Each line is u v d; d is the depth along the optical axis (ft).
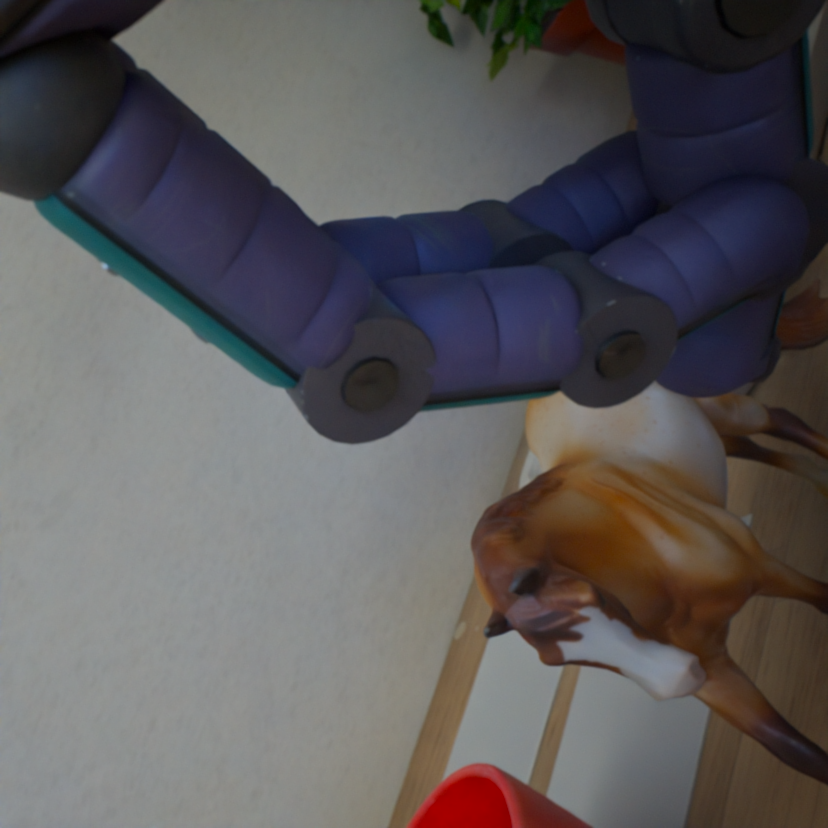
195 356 2.420
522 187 2.656
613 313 0.275
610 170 0.316
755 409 1.064
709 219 0.277
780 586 0.891
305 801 2.163
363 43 2.727
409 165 2.636
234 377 2.416
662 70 0.275
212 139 0.239
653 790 1.310
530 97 2.739
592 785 1.454
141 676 2.198
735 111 0.273
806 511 1.268
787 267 0.280
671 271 0.277
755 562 0.873
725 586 0.858
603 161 0.318
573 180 0.320
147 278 0.246
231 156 0.242
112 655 2.204
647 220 0.319
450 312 0.271
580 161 0.327
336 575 2.309
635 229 0.293
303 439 2.392
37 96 0.215
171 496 2.318
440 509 2.381
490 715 1.892
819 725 1.086
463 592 2.331
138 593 2.248
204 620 2.247
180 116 0.235
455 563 2.348
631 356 0.282
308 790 2.170
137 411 2.366
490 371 0.276
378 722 2.227
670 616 0.878
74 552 2.257
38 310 2.408
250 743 2.184
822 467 1.276
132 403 2.370
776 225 0.273
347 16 2.746
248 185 0.242
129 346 2.409
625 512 0.878
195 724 2.183
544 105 2.737
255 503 2.335
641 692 1.438
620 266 0.282
